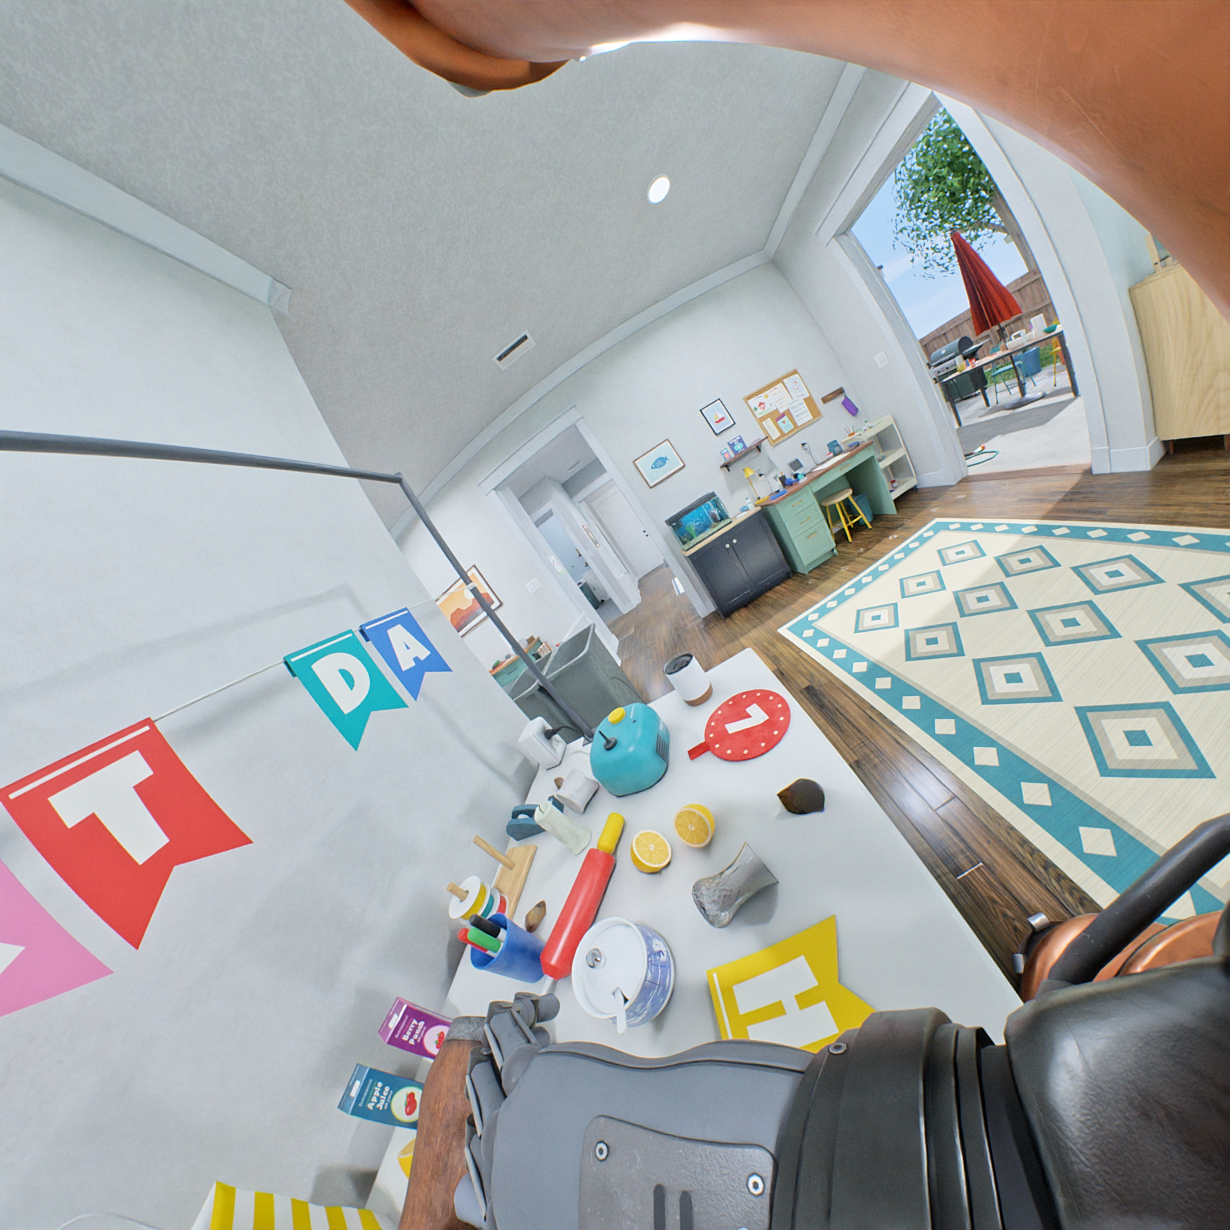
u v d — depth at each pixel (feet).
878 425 6.592
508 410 8.044
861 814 0.831
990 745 1.837
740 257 5.982
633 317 6.965
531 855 1.594
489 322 4.651
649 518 9.055
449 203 2.160
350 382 3.747
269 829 0.783
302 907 0.709
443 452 7.848
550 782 2.336
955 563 3.954
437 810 1.634
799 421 7.795
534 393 7.946
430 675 2.254
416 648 1.422
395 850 1.243
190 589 0.849
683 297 6.786
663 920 0.902
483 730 2.451
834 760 1.096
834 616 5.385
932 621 3.515
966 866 1.328
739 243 5.378
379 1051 0.519
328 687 0.893
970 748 1.974
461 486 9.063
